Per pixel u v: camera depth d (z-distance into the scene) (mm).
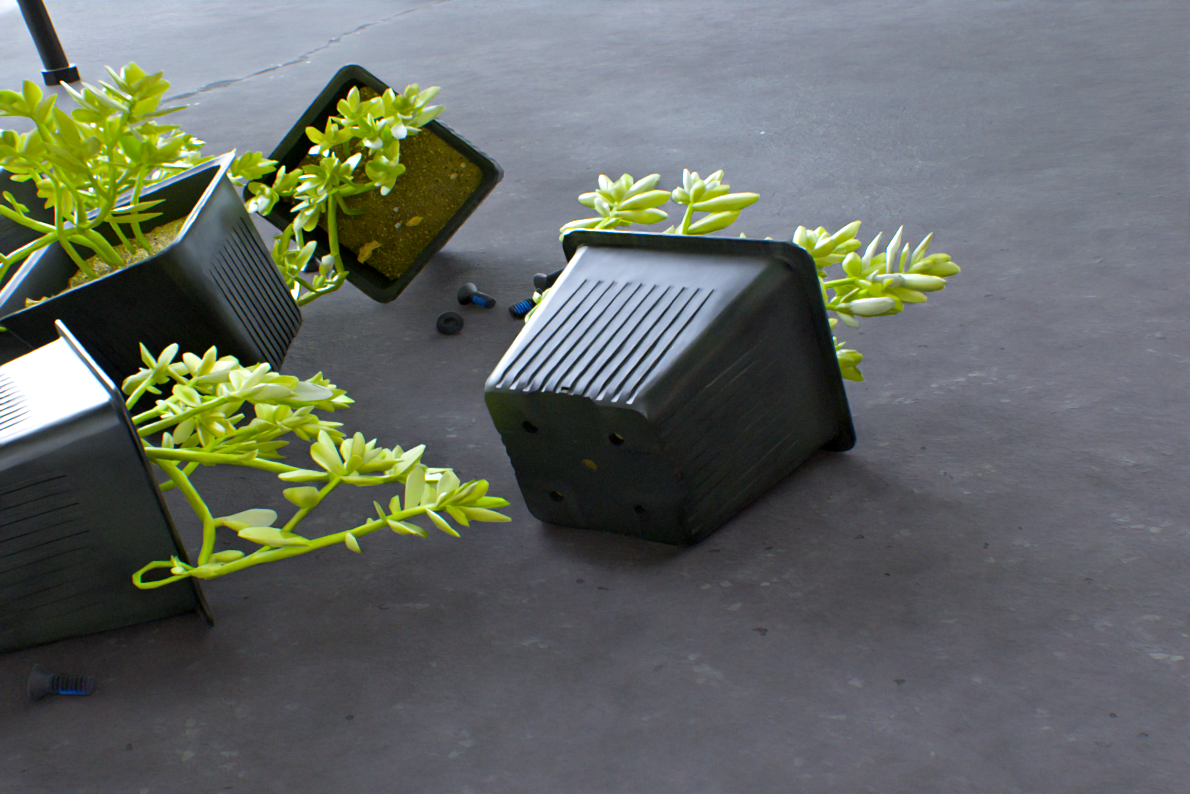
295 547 469
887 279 537
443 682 443
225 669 464
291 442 615
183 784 414
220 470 599
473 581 494
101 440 454
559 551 505
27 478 451
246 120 1201
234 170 734
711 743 400
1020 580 453
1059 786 368
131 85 574
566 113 1082
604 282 517
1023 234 729
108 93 589
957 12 1232
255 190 716
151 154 591
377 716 431
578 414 481
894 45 1149
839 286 544
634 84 1140
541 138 1025
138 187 627
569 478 503
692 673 431
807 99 1029
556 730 414
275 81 1337
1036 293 659
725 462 492
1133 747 377
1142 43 1053
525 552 507
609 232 531
